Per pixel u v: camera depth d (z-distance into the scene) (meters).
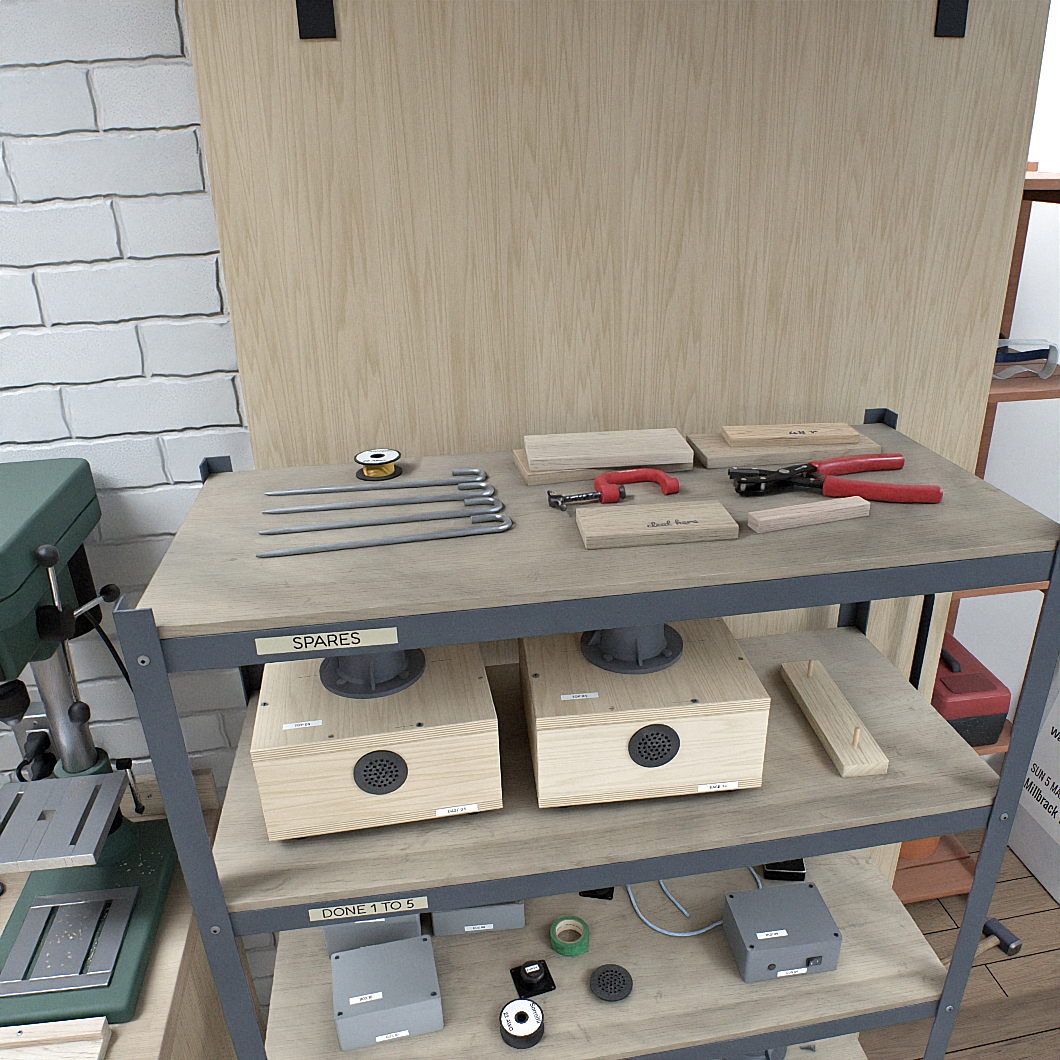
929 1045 1.129
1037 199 1.769
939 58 1.041
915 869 2.219
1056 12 1.718
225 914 0.849
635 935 1.197
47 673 1.091
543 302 1.091
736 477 0.971
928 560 0.811
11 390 1.100
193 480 1.185
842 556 0.805
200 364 1.125
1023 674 2.431
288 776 0.877
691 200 1.068
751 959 1.102
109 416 1.133
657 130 1.028
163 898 1.165
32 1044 0.957
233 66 0.933
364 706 0.922
